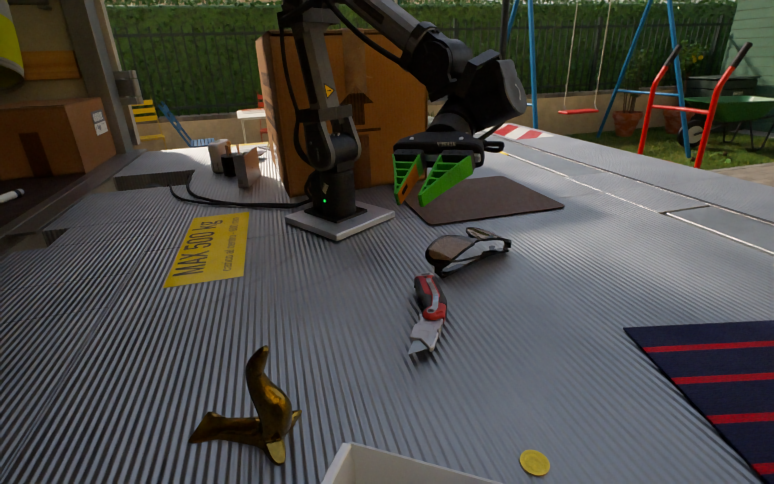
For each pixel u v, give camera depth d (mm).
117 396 400
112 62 1530
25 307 556
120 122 1505
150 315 528
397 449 336
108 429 364
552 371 412
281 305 540
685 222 767
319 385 405
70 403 394
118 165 1341
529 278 584
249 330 492
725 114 4810
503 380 403
